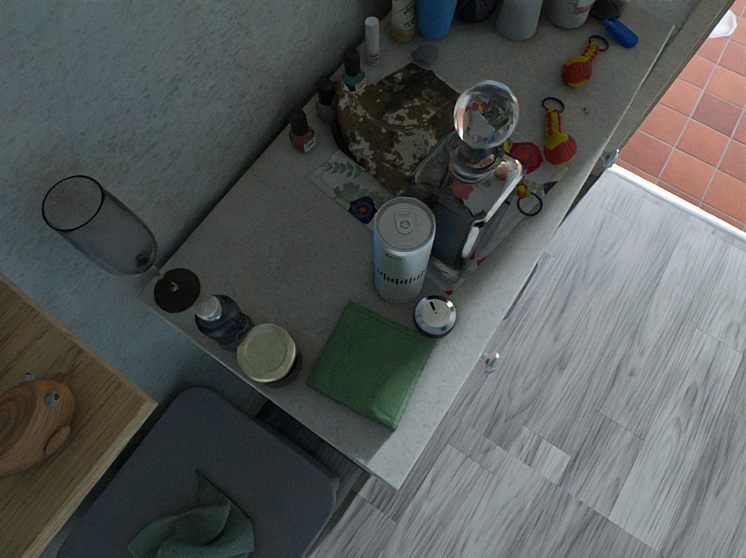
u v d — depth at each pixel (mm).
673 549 1191
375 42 652
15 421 276
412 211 428
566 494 1248
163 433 784
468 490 1261
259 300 569
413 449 504
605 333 1397
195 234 604
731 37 1788
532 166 621
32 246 430
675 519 1215
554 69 678
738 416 1299
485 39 703
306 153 641
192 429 785
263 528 729
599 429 1303
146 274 599
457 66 686
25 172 385
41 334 343
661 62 1137
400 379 521
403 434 510
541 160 624
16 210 396
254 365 473
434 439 1310
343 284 573
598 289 1445
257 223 606
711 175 1573
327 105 629
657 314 1411
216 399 801
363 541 1226
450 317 535
